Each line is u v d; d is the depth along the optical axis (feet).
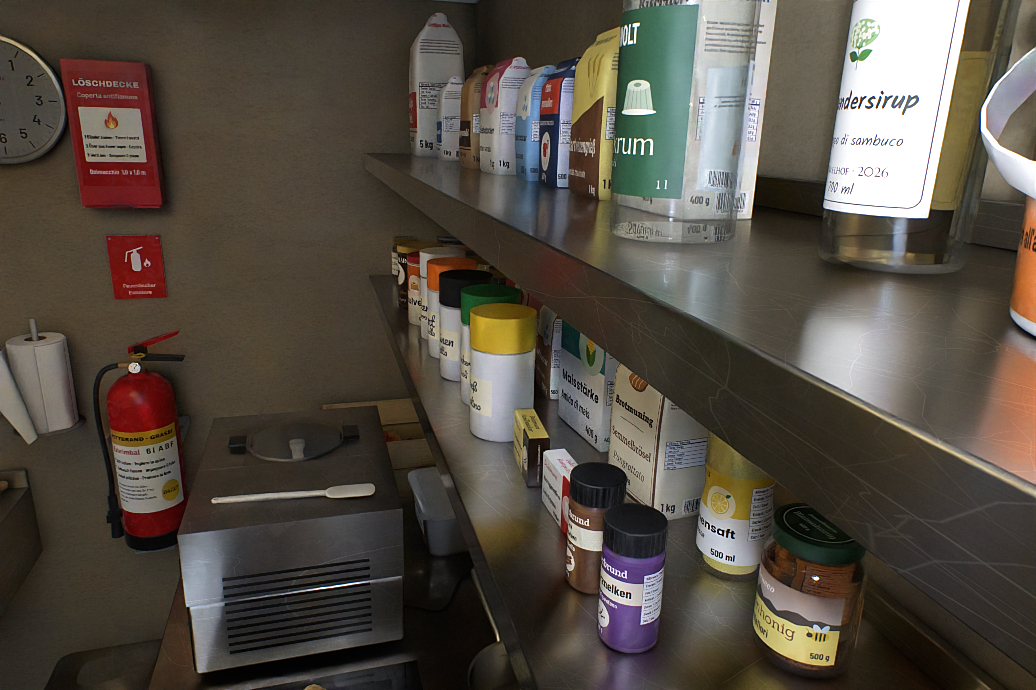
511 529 2.382
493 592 2.128
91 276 5.896
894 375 0.706
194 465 6.564
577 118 2.567
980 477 0.523
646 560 1.756
